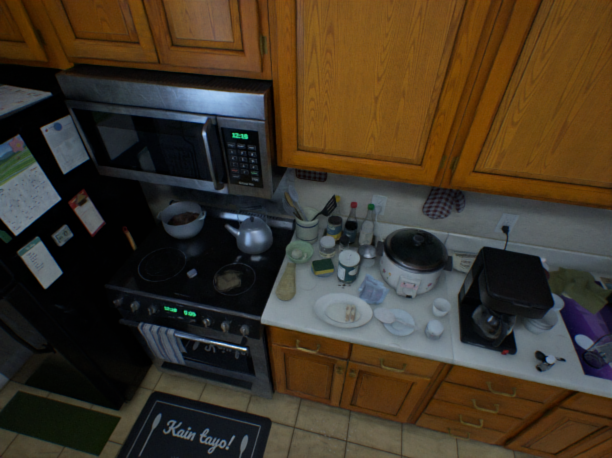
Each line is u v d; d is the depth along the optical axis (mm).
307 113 1098
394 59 936
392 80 973
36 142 1196
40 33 1146
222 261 1653
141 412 1982
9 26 1136
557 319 1323
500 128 992
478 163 1087
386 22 882
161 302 1504
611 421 1343
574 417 1386
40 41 1155
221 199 1886
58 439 1868
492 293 1120
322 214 1619
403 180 1202
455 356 1294
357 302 1453
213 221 1877
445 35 872
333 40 939
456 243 1692
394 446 1865
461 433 1739
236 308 1450
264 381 1822
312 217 1750
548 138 980
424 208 1589
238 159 1196
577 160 1002
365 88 1005
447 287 1545
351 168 1196
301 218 1706
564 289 1492
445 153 1101
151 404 2007
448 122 1014
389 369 1396
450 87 949
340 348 1449
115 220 1639
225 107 1082
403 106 1014
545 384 1286
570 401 1321
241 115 1087
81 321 1531
